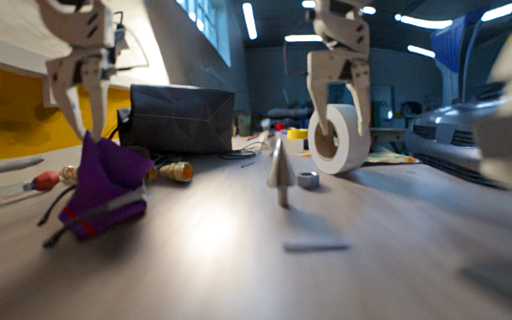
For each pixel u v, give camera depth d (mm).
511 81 1382
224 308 85
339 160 272
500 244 84
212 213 198
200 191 269
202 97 551
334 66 185
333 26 172
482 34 3322
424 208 153
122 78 665
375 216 160
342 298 82
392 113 5935
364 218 160
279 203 205
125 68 168
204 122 561
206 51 1885
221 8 2976
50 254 107
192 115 523
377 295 77
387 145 5682
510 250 81
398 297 69
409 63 5349
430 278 71
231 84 3236
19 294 76
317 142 336
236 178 322
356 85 189
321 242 135
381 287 82
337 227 152
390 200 186
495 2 2549
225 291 97
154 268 115
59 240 130
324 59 187
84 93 517
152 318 74
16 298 75
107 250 130
